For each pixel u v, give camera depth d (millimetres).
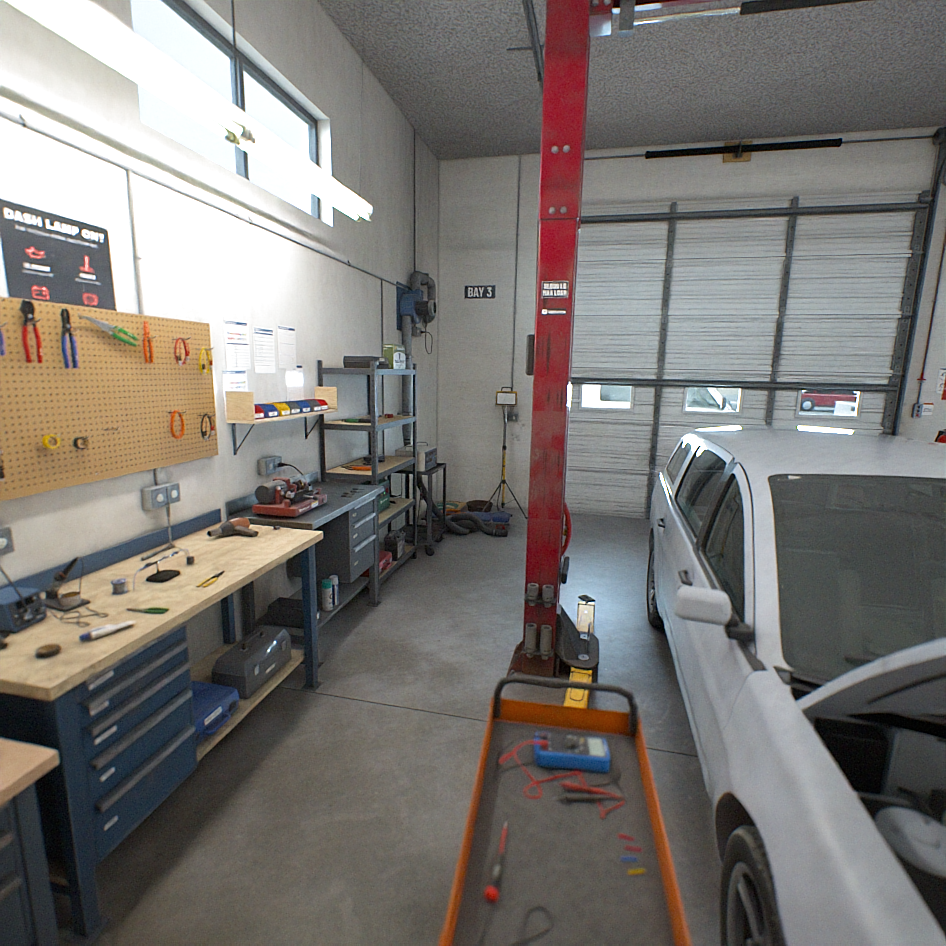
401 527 5577
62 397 2092
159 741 1929
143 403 2467
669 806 2246
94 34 1515
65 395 2104
